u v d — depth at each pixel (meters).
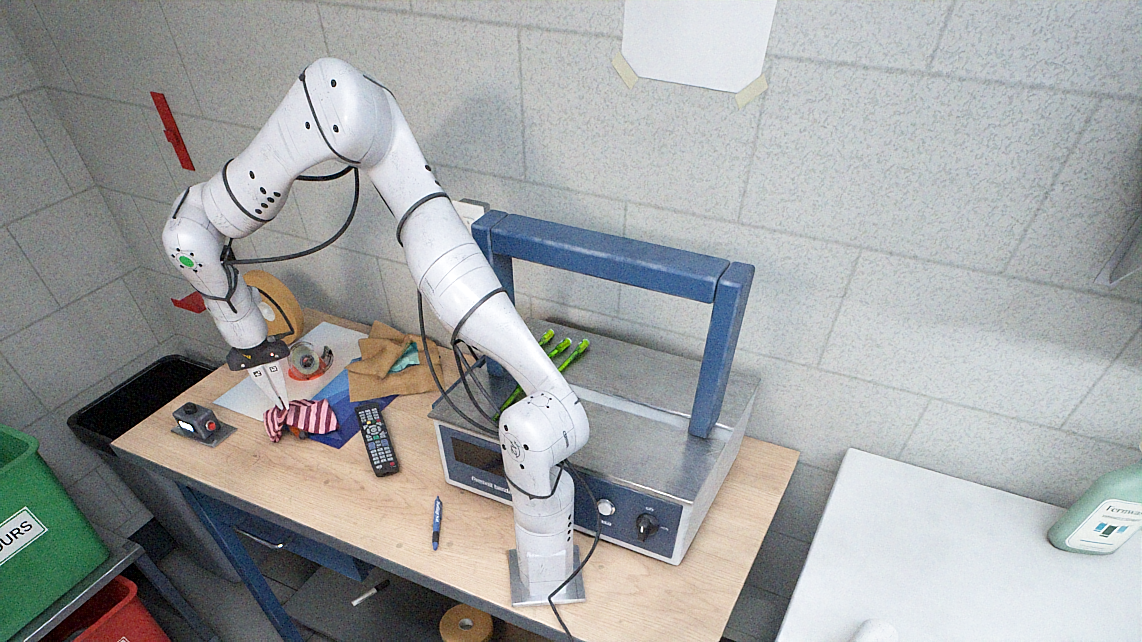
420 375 1.368
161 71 1.281
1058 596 0.951
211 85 1.251
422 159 0.734
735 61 0.849
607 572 1.040
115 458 1.731
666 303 1.151
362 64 1.084
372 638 1.769
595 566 1.048
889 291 0.970
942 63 0.763
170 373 1.888
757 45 0.827
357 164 0.729
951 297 0.938
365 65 1.083
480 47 0.981
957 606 0.942
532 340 0.756
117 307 1.782
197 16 1.158
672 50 0.872
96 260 1.691
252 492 1.162
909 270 0.937
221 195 0.780
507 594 1.014
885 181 0.872
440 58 1.019
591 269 0.851
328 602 1.847
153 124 1.392
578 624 0.978
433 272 0.719
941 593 0.957
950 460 1.124
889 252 0.932
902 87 0.794
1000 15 0.714
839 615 0.934
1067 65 0.718
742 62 0.847
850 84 0.815
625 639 0.960
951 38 0.744
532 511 0.850
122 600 1.596
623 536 1.027
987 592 0.957
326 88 0.660
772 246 0.999
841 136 0.858
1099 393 0.942
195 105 1.304
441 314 0.744
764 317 1.088
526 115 1.023
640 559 1.056
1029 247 0.854
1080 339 0.903
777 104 0.864
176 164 1.447
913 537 1.026
